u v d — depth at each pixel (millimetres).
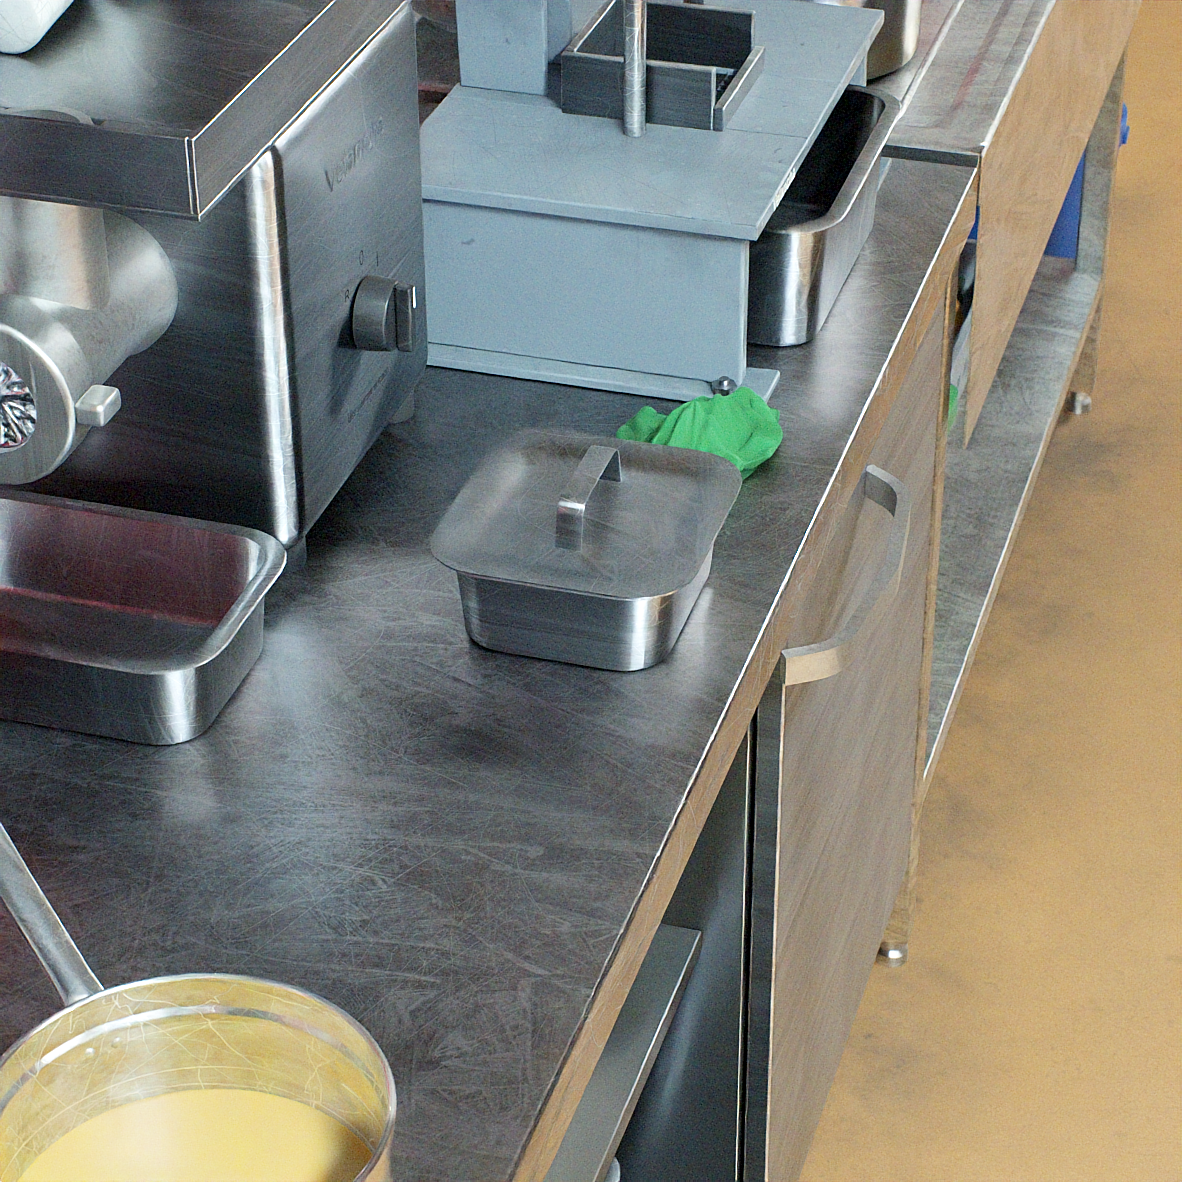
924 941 2895
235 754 1691
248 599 1709
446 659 1772
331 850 1616
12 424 1641
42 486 1852
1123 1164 2633
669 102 2089
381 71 1834
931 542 2597
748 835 2076
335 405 1847
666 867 1630
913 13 2520
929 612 2639
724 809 2062
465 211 2029
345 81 1783
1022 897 2952
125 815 1643
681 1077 2206
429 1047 1480
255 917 1567
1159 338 3953
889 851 2613
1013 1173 2624
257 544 1760
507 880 1593
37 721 1711
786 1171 2331
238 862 1607
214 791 1662
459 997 1512
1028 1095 2709
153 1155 1357
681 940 2114
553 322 2055
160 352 1772
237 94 1571
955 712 3223
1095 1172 2625
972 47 2580
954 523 3171
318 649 1782
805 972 2270
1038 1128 2672
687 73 2073
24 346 1599
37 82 1694
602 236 2008
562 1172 1917
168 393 1786
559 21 2175
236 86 1688
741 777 2043
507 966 1533
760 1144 2232
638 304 2027
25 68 1712
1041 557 3490
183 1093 1391
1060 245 3971
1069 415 3777
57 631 1797
